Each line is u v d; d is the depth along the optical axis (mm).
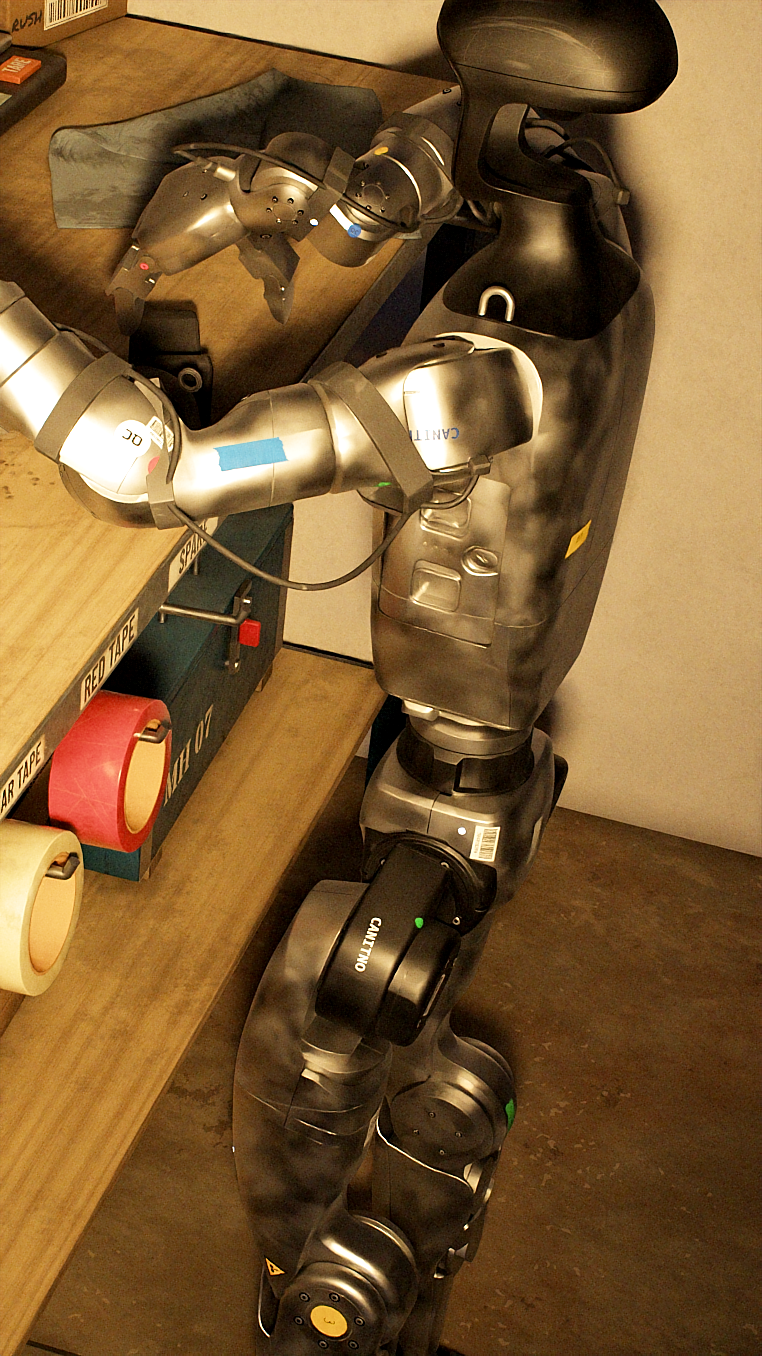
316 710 2860
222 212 1831
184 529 1840
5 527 1816
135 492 1474
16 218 2243
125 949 2494
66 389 1459
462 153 1568
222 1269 2464
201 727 2648
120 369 1476
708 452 2842
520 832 1816
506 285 1599
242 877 2603
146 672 2525
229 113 2465
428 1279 2239
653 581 2942
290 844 2655
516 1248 2523
